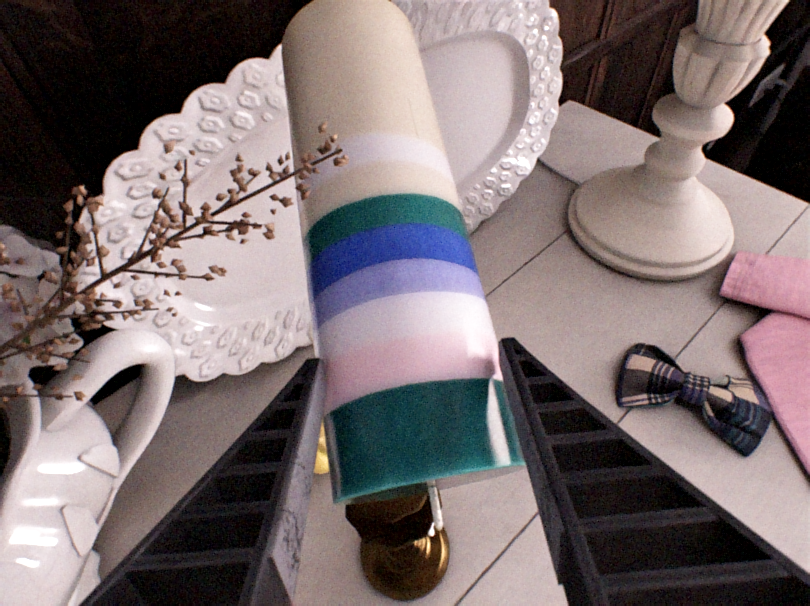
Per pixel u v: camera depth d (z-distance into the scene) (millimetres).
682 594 82
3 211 380
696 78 407
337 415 153
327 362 161
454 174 536
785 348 441
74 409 271
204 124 334
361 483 140
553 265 533
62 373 271
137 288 350
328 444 157
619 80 1020
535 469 112
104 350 272
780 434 405
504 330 484
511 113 553
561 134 683
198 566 95
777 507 370
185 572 96
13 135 353
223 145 351
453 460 136
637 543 93
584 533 92
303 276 460
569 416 123
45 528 246
